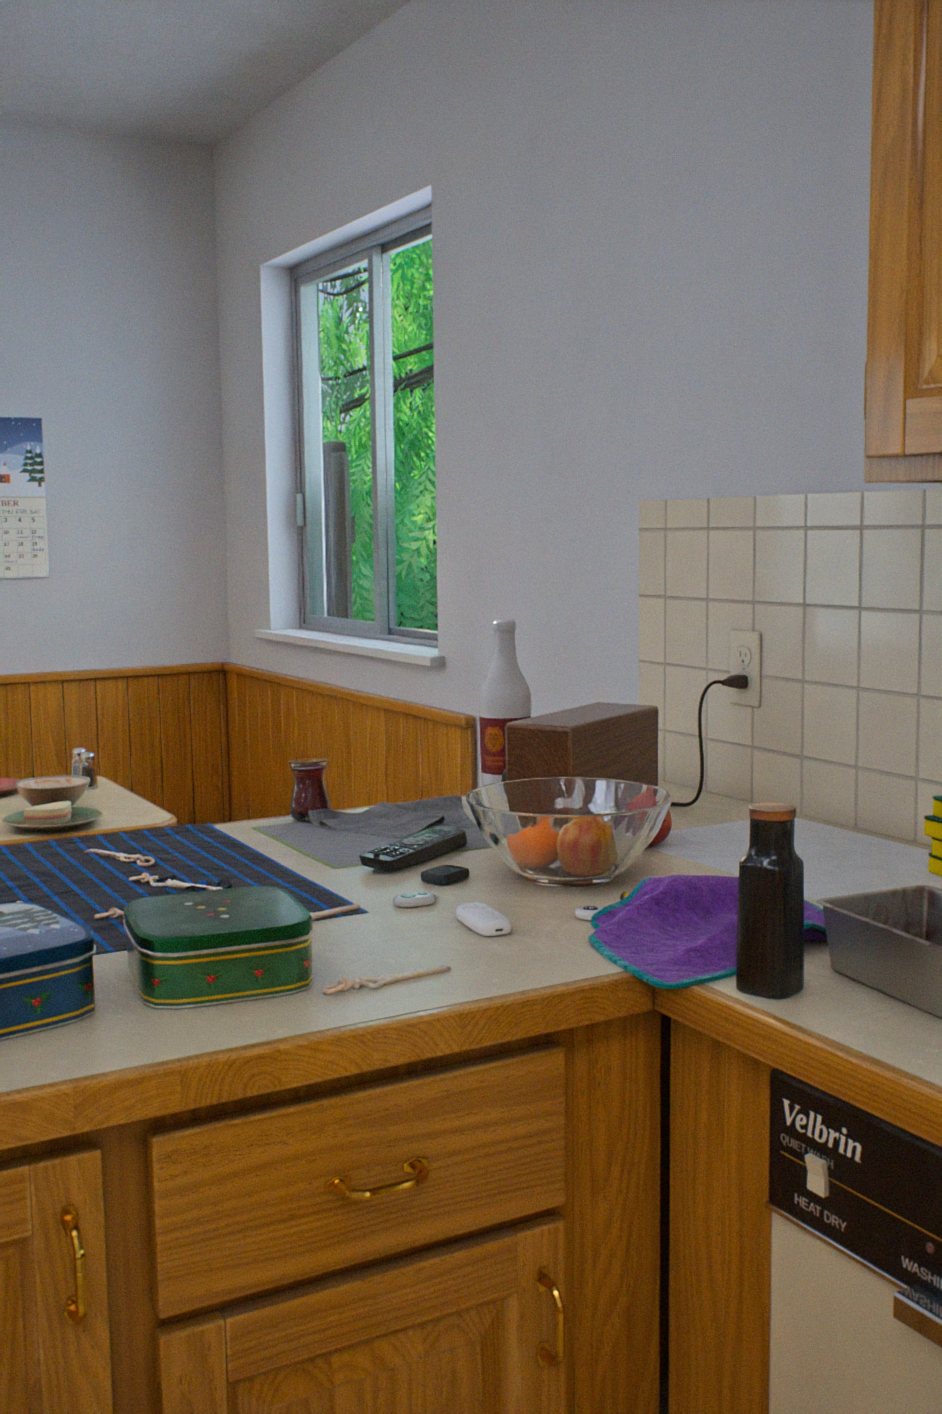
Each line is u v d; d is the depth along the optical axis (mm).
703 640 2258
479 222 2794
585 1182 1397
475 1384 1334
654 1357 1464
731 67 2118
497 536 2818
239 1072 1156
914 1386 1123
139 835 1984
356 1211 1250
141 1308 1183
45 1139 1084
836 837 1929
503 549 2801
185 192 4054
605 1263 1420
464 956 1410
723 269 2166
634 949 1407
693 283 2231
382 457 3494
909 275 1429
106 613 4064
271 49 3270
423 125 2968
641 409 2373
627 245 2375
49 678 3972
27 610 3955
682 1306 1429
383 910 1585
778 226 2054
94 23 3090
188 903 1371
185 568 4164
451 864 1800
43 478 3933
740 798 2206
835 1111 1175
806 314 2016
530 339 2660
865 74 1888
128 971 1361
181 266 4069
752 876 1271
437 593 3059
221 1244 1190
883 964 1271
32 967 1199
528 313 2660
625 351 2401
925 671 1858
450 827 1903
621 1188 1420
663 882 1540
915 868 1749
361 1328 1265
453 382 2932
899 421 1453
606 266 2432
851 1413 1190
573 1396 1418
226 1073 1151
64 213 3898
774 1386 1276
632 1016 1405
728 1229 1355
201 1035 1196
